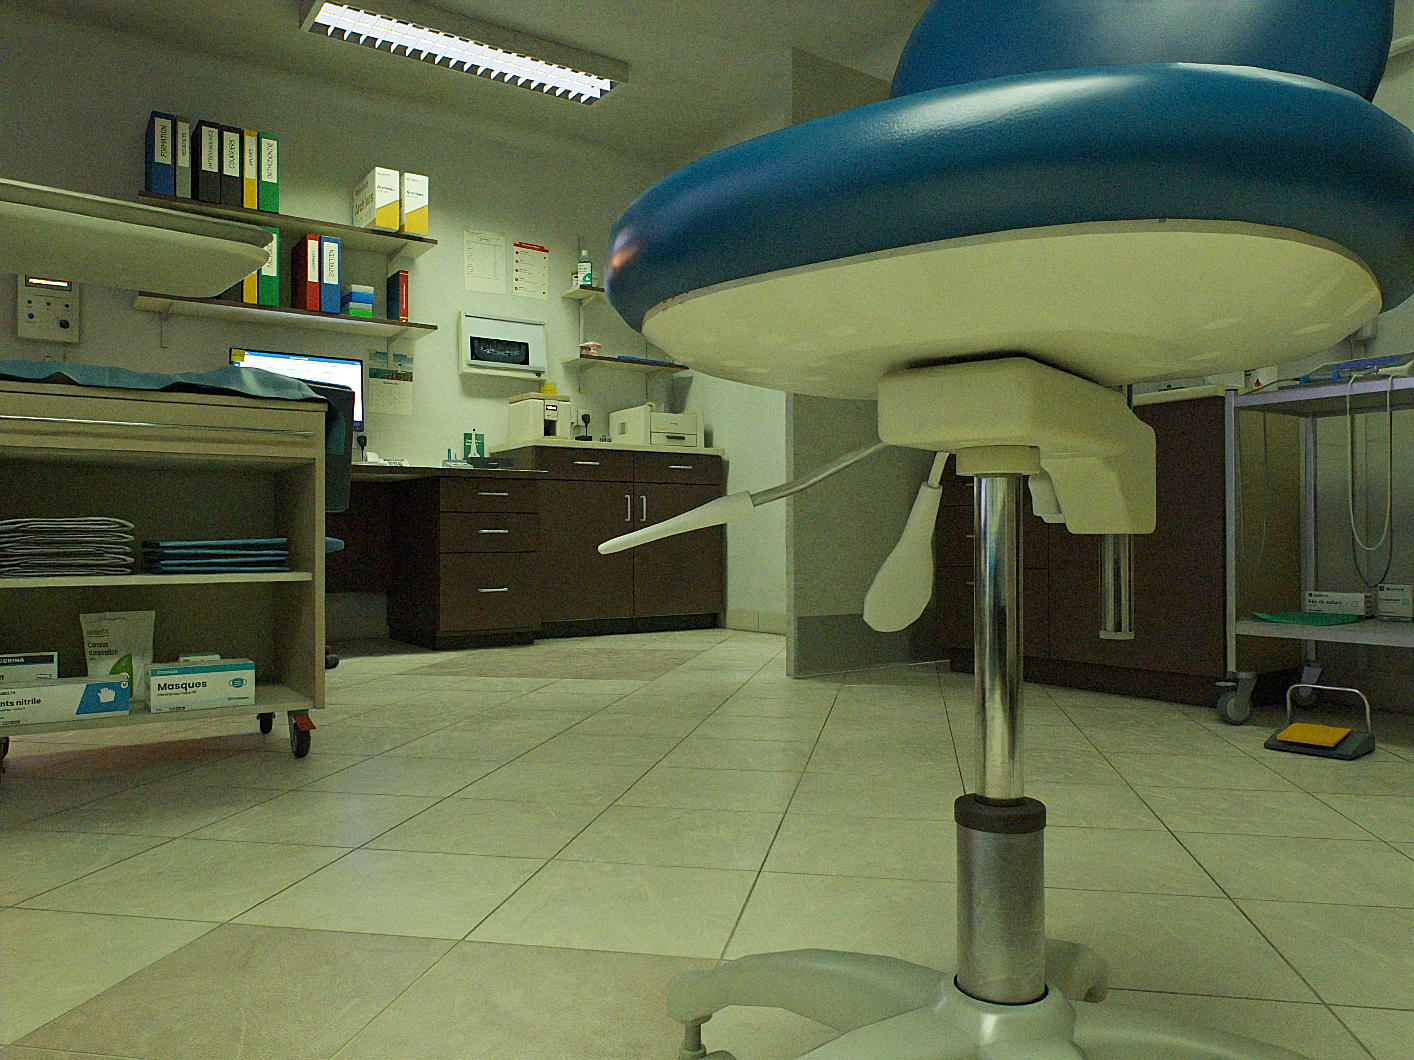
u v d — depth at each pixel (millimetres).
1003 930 581
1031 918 583
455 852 1497
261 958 1121
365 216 4469
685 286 507
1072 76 390
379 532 4602
